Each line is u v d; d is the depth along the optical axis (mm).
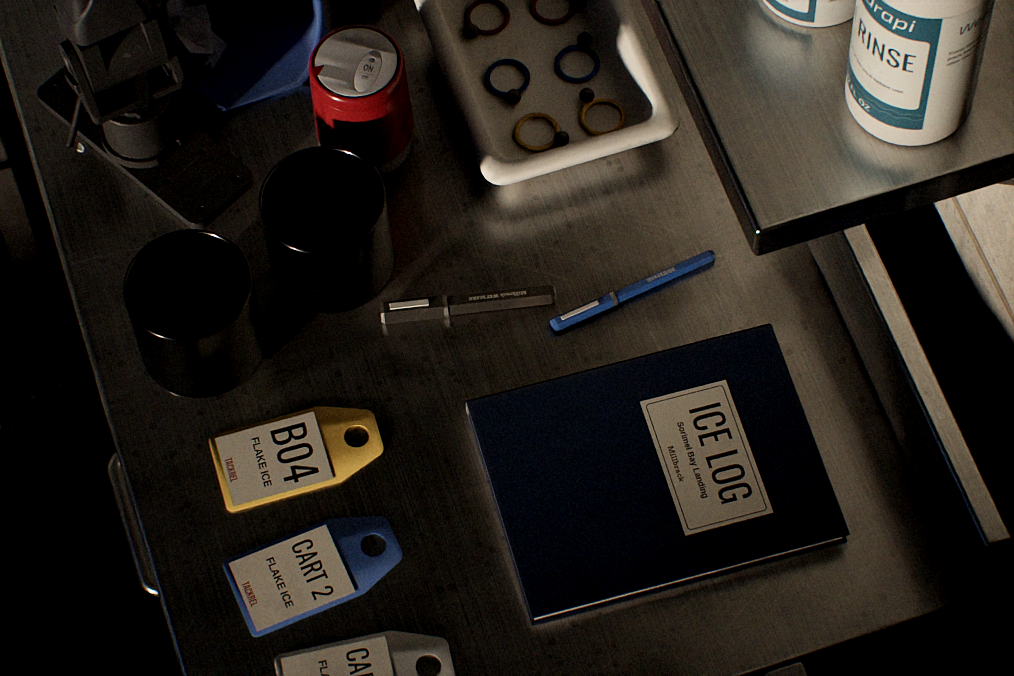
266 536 2103
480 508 2109
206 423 2153
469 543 2095
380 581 2081
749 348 2151
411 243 2230
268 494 2118
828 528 2072
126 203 2257
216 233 2128
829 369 2161
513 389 2142
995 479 2189
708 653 2045
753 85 1646
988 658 2366
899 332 2062
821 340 2174
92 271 2225
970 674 2440
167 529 2108
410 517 2107
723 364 2145
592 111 2284
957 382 2212
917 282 2238
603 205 2243
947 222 2111
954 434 2018
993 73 1645
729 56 1657
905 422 2085
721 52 1658
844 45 1658
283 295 2209
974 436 2210
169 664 3001
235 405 2160
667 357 2149
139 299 2149
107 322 2201
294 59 2316
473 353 2177
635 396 2133
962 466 2005
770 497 2086
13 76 2323
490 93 2296
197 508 2116
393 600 2073
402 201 2250
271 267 2203
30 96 2312
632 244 2223
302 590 2077
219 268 2169
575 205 2244
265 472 2127
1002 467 2161
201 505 2117
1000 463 2163
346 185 2205
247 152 2278
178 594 2081
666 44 1676
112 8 2132
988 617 2328
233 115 2297
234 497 2117
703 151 2266
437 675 2040
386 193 2254
